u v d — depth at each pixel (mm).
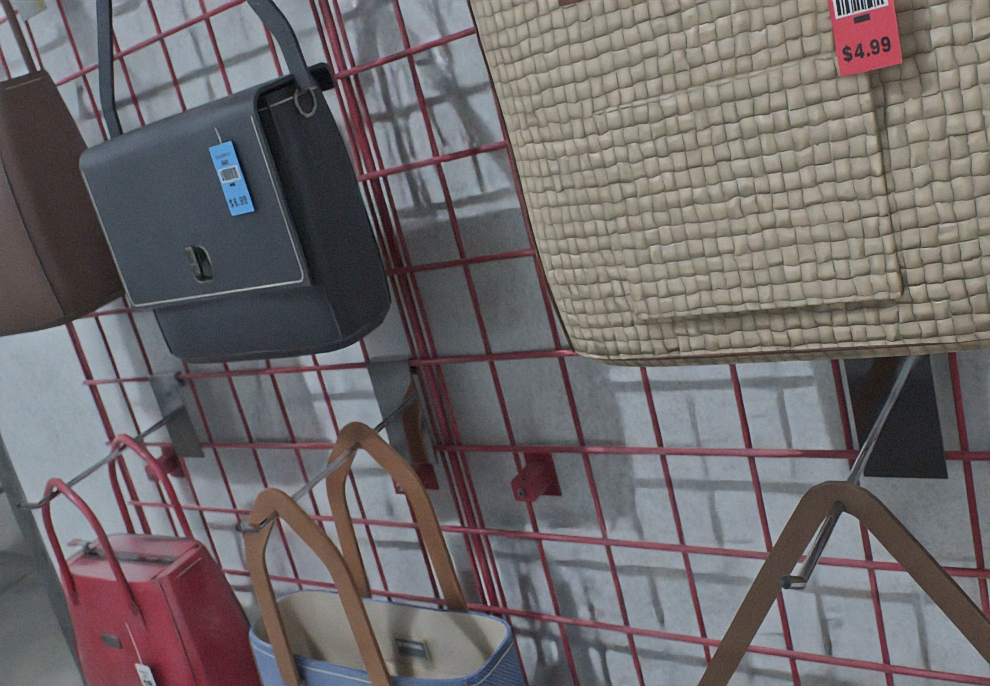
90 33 1081
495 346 894
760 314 492
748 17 446
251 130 679
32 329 958
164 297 815
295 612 1007
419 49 777
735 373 720
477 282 880
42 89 931
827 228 450
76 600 1129
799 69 432
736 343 508
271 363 1100
